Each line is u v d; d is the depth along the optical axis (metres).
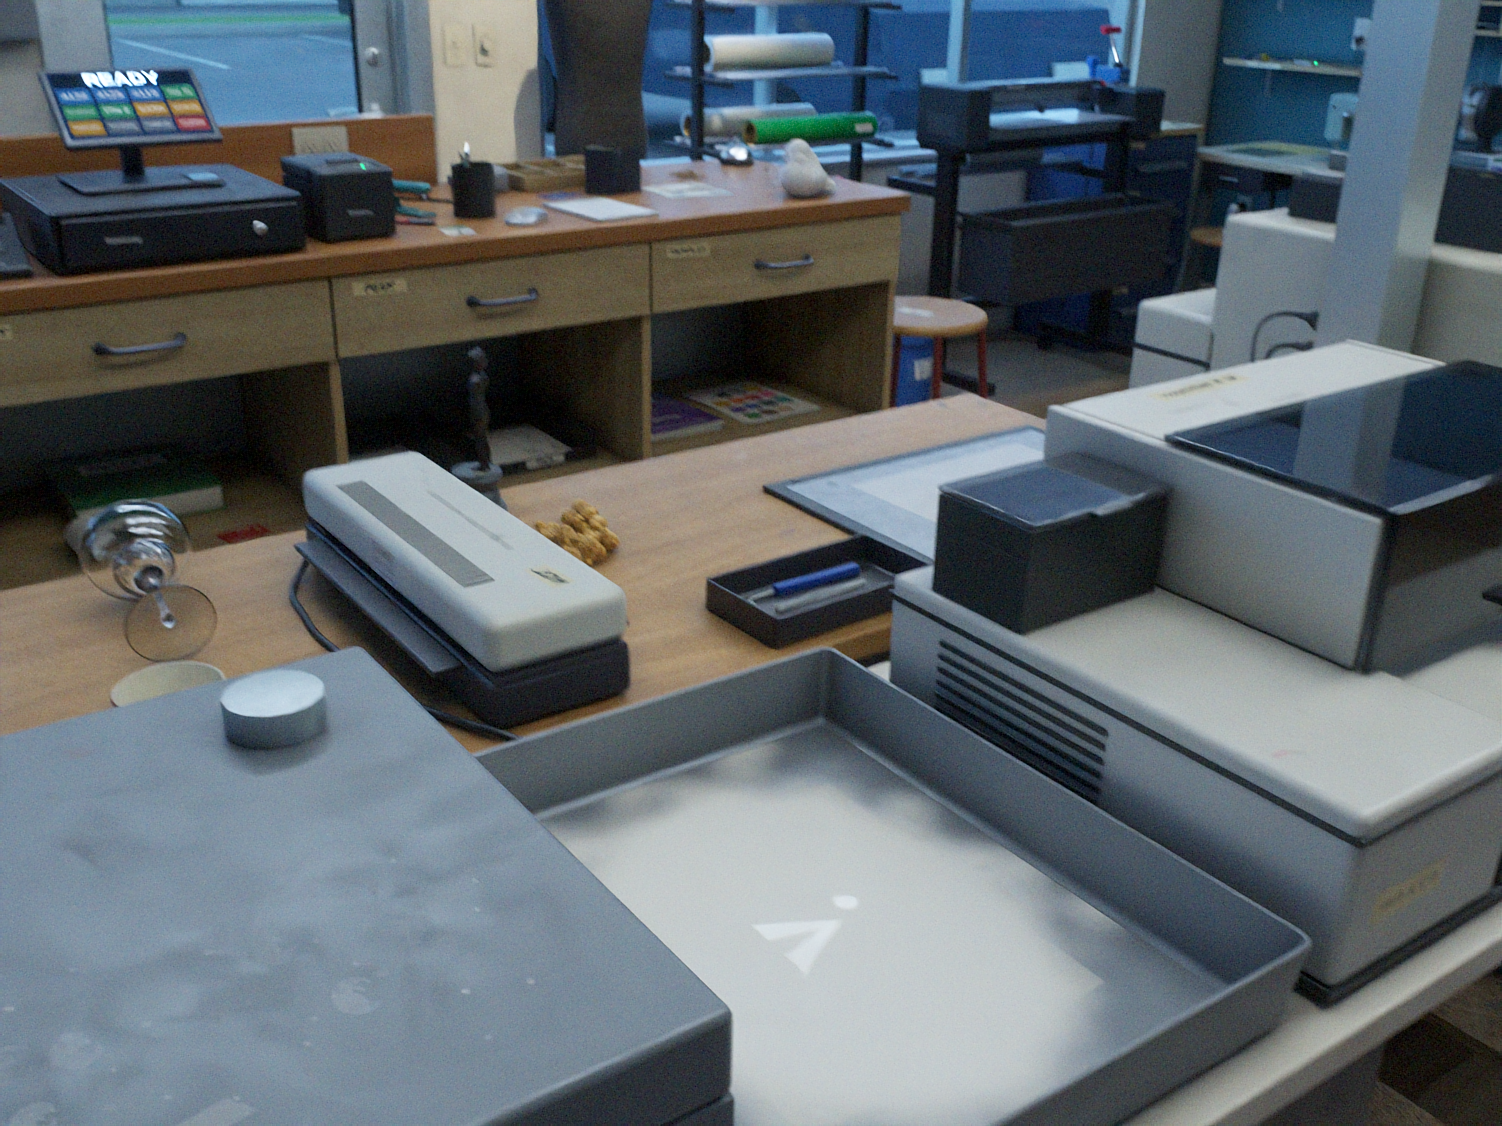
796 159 3.153
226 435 3.175
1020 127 4.901
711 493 1.843
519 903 0.731
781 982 0.978
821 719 1.303
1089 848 1.068
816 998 0.964
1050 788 1.093
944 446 2.003
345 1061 0.627
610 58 4.433
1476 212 1.763
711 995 0.671
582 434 3.239
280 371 2.902
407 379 3.375
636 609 1.523
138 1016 0.651
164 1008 0.656
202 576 1.581
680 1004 0.664
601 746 1.179
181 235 2.436
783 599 1.545
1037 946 1.018
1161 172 5.760
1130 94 5.211
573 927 0.714
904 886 1.079
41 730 0.879
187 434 3.126
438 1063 0.627
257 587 1.558
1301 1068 0.923
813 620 1.459
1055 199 5.890
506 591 1.298
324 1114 0.599
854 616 1.494
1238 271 1.968
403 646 1.333
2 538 2.734
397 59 4.422
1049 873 1.097
